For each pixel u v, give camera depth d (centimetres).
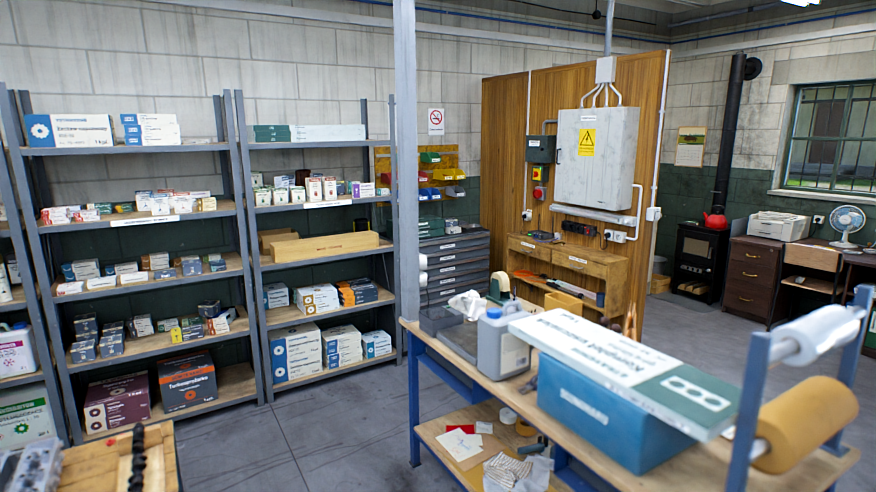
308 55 326.9
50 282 262.7
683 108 521.6
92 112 271.3
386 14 349.9
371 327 394.7
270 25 310.6
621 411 126.9
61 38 257.7
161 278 262.8
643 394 123.3
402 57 198.5
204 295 323.0
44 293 234.7
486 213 424.0
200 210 268.6
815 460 131.2
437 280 367.2
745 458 102.0
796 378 333.5
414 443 246.2
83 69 265.3
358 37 342.5
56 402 246.6
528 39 417.5
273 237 312.0
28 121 224.8
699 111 507.0
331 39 332.8
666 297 493.2
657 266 537.7
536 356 192.3
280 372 313.8
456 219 386.2
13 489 133.6
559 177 321.8
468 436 234.5
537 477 207.0
